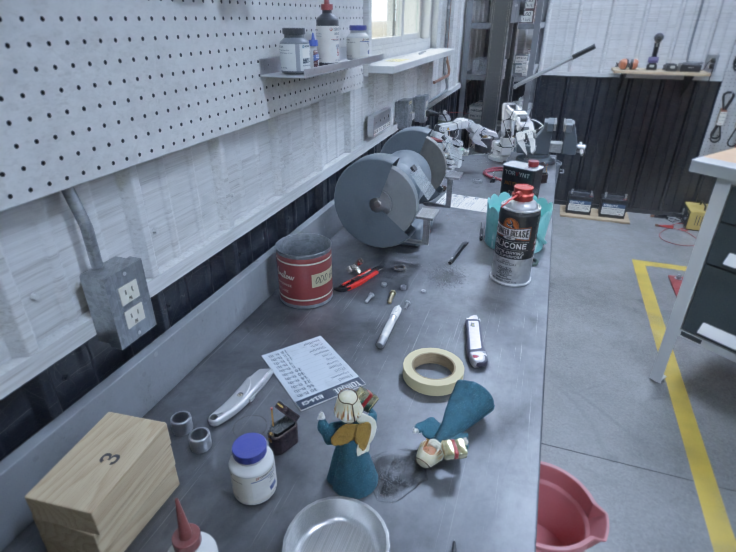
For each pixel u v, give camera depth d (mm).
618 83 3888
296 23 1095
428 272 1294
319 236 1171
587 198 4091
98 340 758
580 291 3035
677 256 3485
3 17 520
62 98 598
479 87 4177
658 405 2145
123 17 662
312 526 633
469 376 920
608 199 4041
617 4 3689
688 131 3890
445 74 2785
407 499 685
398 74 2003
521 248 1180
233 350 989
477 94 4159
